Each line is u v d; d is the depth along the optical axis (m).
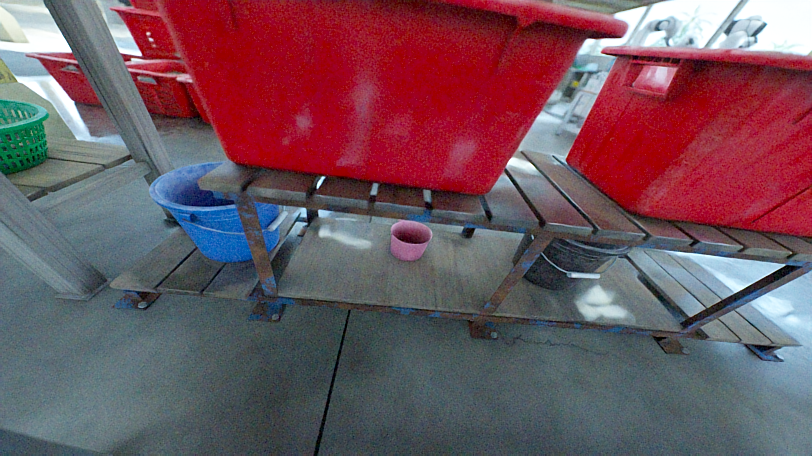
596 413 0.662
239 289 0.702
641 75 0.667
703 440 0.646
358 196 0.466
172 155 1.438
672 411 0.693
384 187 0.507
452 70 0.360
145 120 0.798
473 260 0.939
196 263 0.752
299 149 0.455
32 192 0.625
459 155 0.455
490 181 0.495
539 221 0.508
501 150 0.446
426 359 0.713
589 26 0.301
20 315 0.657
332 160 0.469
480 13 0.315
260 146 0.452
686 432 0.656
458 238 1.034
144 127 0.798
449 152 0.451
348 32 0.332
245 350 0.666
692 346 0.878
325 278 0.776
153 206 1.068
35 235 0.587
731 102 0.399
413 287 0.796
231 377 0.612
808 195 0.498
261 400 0.584
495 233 1.264
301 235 1.046
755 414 0.718
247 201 0.494
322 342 0.710
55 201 0.638
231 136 0.440
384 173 0.486
